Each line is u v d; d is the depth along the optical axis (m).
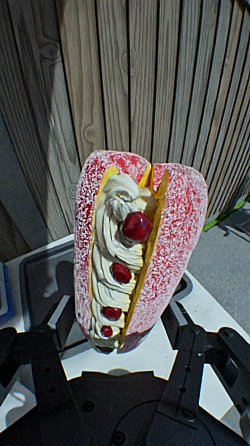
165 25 0.298
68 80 0.307
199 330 0.071
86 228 0.067
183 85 0.454
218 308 0.303
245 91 0.611
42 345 0.063
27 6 0.172
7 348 0.059
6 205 0.417
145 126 0.504
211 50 0.404
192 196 0.055
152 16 0.275
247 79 0.569
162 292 0.075
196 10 0.290
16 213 0.449
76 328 0.291
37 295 0.343
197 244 1.338
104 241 0.063
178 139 0.612
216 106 0.585
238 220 1.539
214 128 0.677
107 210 0.059
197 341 0.065
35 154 0.390
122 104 0.418
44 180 0.451
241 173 1.210
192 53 0.388
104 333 0.091
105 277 0.071
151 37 0.314
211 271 1.134
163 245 0.059
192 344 0.064
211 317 0.291
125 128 0.477
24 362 0.066
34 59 0.247
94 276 0.076
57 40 0.244
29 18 0.189
